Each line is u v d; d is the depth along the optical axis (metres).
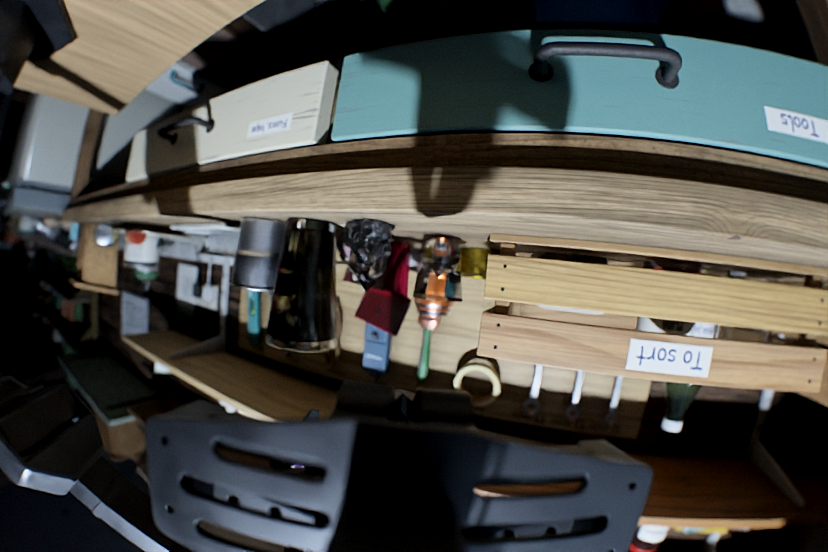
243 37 0.721
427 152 0.274
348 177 0.283
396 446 0.071
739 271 0.263
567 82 0.223
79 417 0.213
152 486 0.071
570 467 0.069
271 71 0.864
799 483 0.286
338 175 0.288
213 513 0.071
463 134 0.261
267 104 0.357
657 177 0.182
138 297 1.362
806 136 0.132
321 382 0.891
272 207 0.320
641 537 0.372
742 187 0.154
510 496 0.070
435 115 0.270
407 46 0.282
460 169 0.242
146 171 0.489
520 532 0.081
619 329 0.270
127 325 1.434
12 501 0.776
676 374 0.241
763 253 0.180
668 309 0.249
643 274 0.261
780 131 0.144
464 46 0.259
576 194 0.207
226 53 0.752
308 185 0.301
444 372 0.732
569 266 0.294
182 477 0.073
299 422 0.073
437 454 0.071
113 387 1.197
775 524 0.236
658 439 0.536
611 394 0.578
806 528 0.297
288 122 0.339
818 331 0.165
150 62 0.301
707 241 0.188
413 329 0.766
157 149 0.475
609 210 0.197
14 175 0.734
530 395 0.650
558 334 0.297
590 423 0.592
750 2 0.402
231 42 0.703
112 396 1.116
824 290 0.164
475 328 0.707
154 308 1.305
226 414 0.091
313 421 0.073
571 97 0.222
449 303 0.512
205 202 0.371
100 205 0.559
